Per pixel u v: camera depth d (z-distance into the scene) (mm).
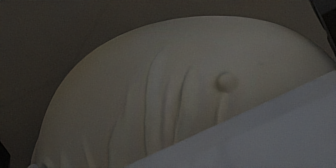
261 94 93
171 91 96
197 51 98
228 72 94
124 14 139
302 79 94
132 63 104
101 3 138
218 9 139
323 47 140
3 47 140
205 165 62
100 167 102
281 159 58
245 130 64
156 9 139
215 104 93
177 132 94
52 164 109
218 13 139
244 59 95
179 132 94
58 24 139
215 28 102
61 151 108
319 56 99
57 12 139
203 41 100
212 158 63
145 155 97
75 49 140
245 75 94
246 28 101
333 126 59
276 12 139
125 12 139
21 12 139
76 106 108
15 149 144
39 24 139
